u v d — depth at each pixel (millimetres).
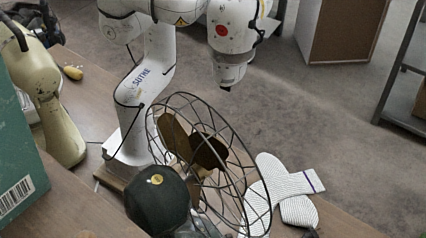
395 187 2029
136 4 692
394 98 2344
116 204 1019
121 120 937
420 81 2439
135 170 1001
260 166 1080
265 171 1068
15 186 519
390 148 2208
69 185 577
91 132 1192
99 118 1232
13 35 959
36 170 538
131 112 901
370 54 2686
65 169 597
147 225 668
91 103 1280
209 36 652
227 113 2434
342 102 2472
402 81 2445
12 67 910
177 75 2699
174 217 676
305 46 2748
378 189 2026
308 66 2723
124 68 2771
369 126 2327
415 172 2087
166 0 651
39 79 890
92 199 559
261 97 2523
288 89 2568
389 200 1977
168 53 936
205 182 1055
